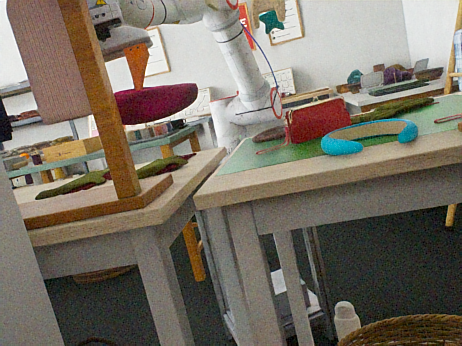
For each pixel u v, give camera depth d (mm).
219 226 1079
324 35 4238
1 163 520
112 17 674
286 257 1161
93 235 602
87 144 2427
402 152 568
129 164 600
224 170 743
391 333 1087
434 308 1663
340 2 4151
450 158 540
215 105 1461
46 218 624
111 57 734
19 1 598
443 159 541
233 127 1467
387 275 1986
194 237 2373
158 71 4561
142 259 638
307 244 1529
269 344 676
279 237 1151
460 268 1908
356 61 4246
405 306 1716
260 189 586
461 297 1696
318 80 4340
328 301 1554
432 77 2806
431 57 3536
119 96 620
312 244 1509
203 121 3885
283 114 4469
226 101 1449
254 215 639
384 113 889
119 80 4657
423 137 632
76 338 2096
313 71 4328
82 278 2761
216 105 1459
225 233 1081
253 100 1373
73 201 678
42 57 605
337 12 4174
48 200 751
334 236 2585
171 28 4449
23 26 599
